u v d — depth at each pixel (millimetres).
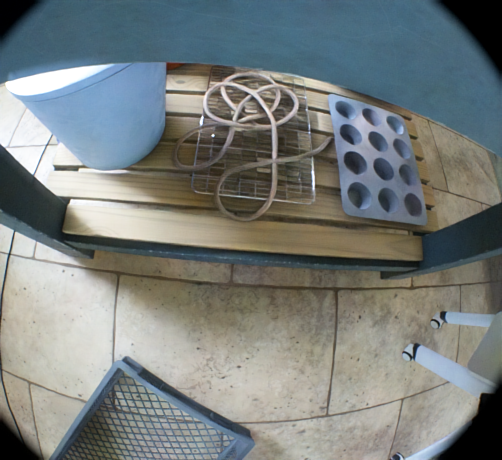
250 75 639
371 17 64
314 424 629
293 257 562
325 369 683
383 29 68
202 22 77
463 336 756
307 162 607
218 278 725
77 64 90
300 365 680
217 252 546
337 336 715
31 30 62
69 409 551
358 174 609
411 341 731
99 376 603
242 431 588
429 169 944
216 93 641
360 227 818
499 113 83
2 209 294
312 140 628
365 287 767
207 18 75
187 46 88
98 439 536
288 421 628
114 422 565
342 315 733
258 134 593
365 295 758
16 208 332
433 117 107
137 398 601
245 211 561
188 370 645
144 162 560
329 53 86
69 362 598
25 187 351
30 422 499
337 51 84
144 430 572
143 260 713
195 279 717
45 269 662
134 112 398
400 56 78
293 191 581
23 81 255
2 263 639
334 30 75
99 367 611
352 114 655
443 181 941
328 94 701
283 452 593
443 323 721
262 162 554
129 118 401
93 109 326
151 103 423
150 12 70
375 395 668
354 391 669
